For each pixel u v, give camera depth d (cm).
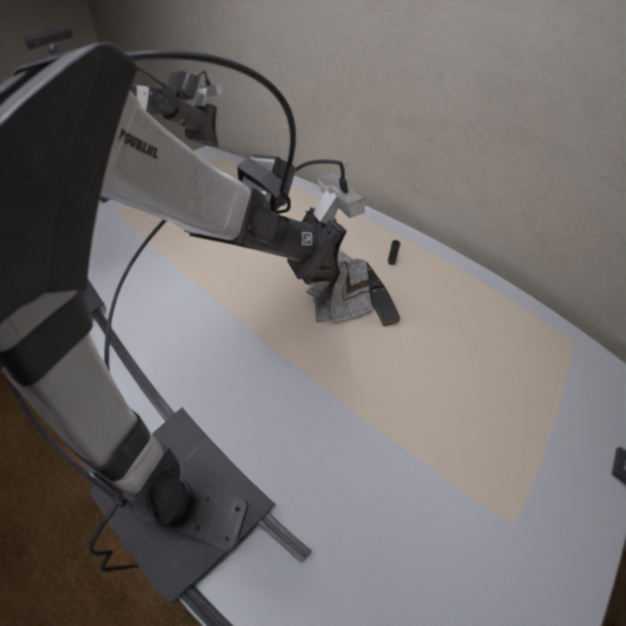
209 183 22.7
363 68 56.0
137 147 14.3
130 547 29.4
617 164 34.5
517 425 42.7
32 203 8.5
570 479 36.2
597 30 24.4
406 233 72.3
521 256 60.2
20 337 10.2
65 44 102.9
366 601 28.8
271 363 50.2
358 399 46.4
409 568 31.2
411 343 52.7
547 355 50.9
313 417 44.6
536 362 50.0
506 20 32.2
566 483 35.9
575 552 29.1
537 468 38.0
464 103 48.0
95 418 17.0
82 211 10.9
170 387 46.9
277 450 41.5
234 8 61.3
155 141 15.7
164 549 29.9
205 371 48.9
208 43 76.1
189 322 55.0
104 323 52.1
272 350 51.7
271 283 61.0
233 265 64.3
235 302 58.0
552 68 32.8
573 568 27.7
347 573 31.2
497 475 38.1
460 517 34.9
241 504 33.6
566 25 26.9
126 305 57.5
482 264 69.2
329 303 56.8
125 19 89.6
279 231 38.3
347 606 28.4
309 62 62.8
